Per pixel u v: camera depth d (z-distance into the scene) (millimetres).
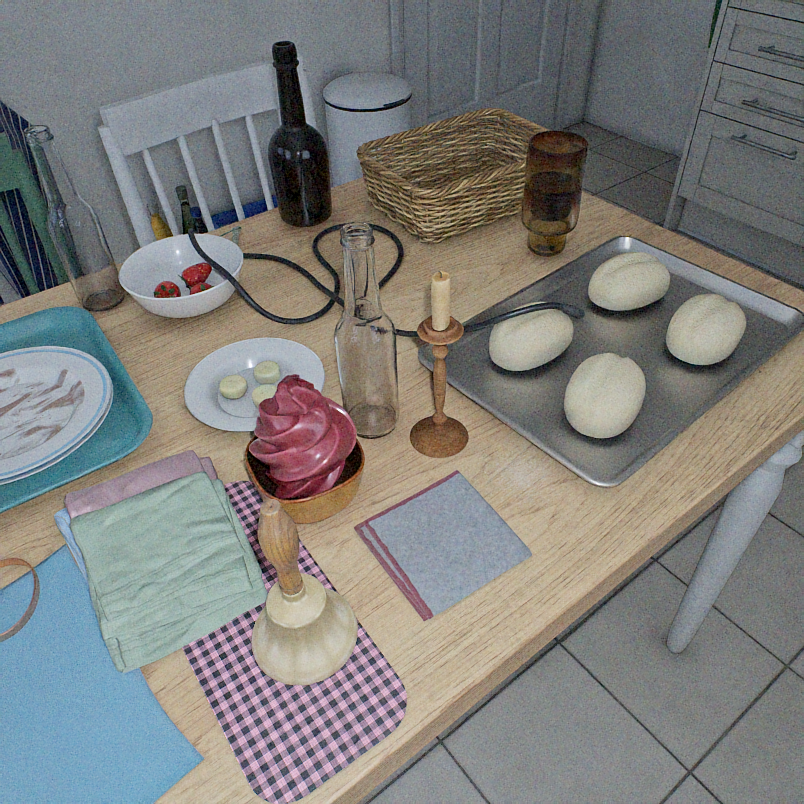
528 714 1228
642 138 3004
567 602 549
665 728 1204
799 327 771
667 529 605
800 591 1392
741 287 833
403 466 659
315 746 472
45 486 624
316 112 2325
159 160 2083
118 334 826
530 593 555
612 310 832
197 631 533
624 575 598
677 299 845
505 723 1218
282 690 501
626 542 589
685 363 756
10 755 473
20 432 686
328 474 578
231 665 516
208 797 452
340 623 518
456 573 566
